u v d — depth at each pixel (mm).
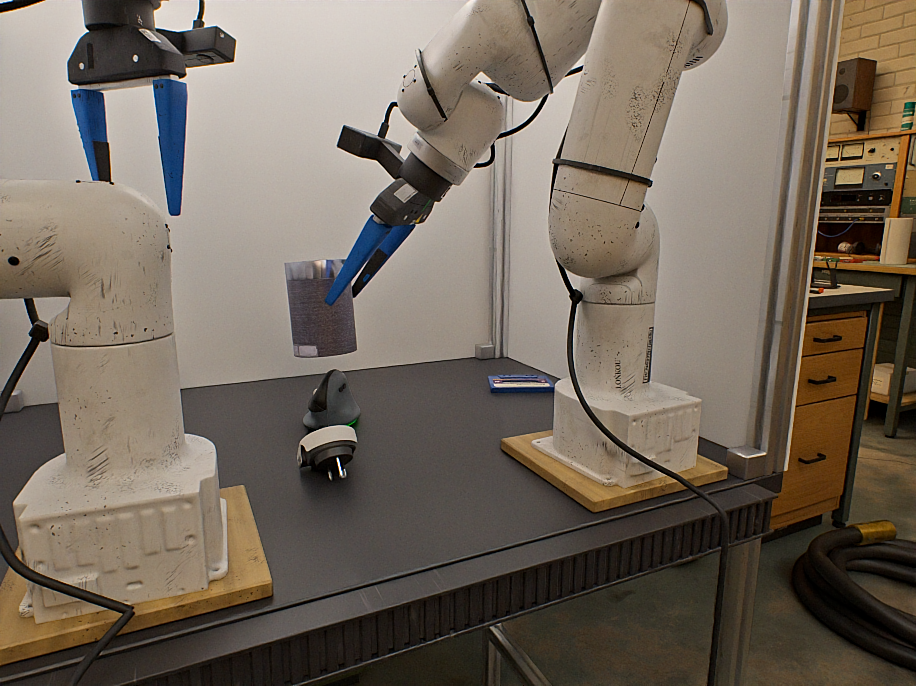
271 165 963
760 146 651
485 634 1309
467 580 465
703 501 595
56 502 394
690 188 742
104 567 396
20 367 422
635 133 476
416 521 549
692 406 614
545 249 1040
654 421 587
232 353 991
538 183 1042
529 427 795
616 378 617
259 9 915
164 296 434
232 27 903
